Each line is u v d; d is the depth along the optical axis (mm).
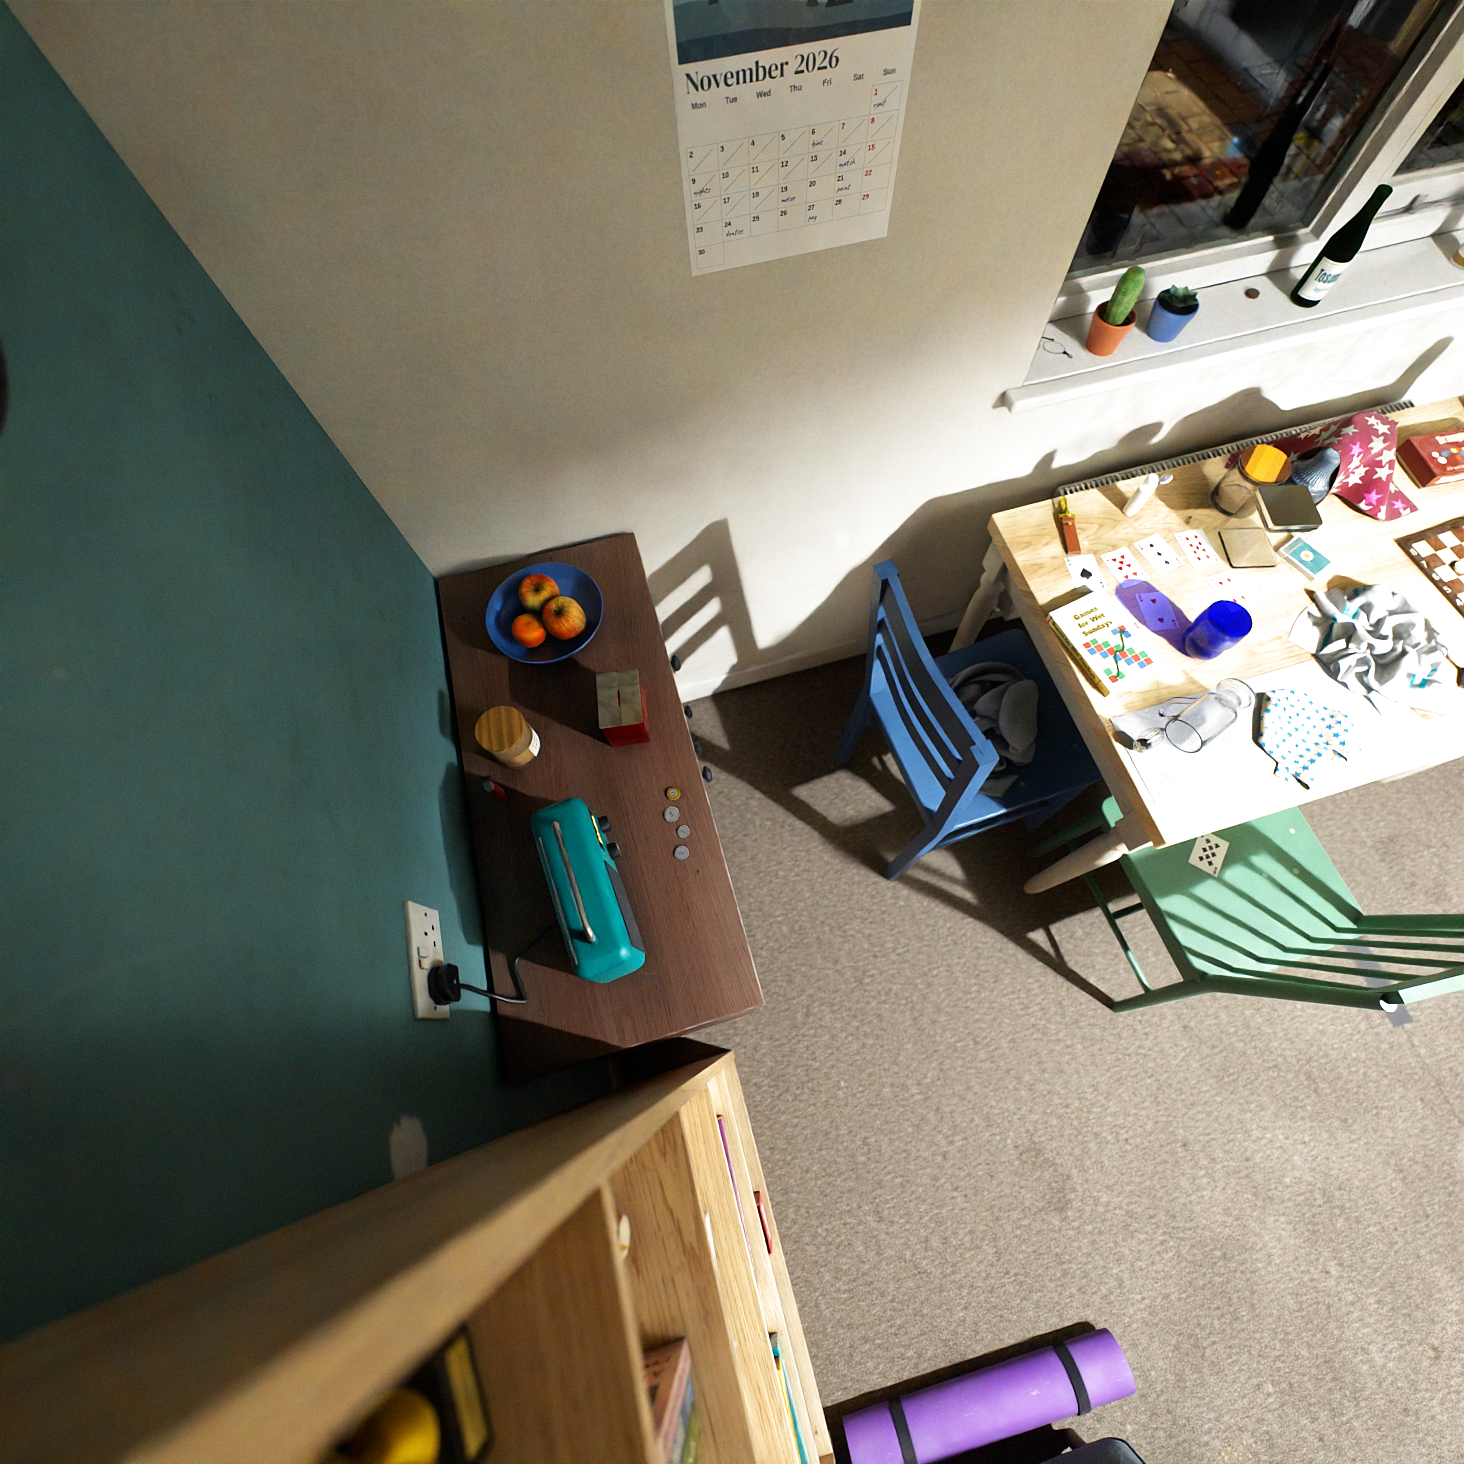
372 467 1121
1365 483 1435
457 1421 317
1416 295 1468
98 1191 406
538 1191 274
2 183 546
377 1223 327
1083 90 924
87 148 664
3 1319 344
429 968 881
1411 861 1950
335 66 700
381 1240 261
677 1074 1182
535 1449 337
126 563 566
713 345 1103
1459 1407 1494
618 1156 406
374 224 829
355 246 843
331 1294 184
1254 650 1352
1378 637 1336
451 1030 914
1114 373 1388
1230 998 1816
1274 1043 1773
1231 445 1725
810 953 1869
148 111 690
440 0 680
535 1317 357
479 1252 215
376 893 818
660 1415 511
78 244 614
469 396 1060
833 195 950
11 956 394
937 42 829
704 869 1135
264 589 759
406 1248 221
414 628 1191
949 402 1363
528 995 1063
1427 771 2052
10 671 441
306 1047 622
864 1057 1769
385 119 747
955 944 1874
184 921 524
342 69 703
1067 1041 1779
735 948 1087
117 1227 412
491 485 1222
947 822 1420
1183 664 1341
